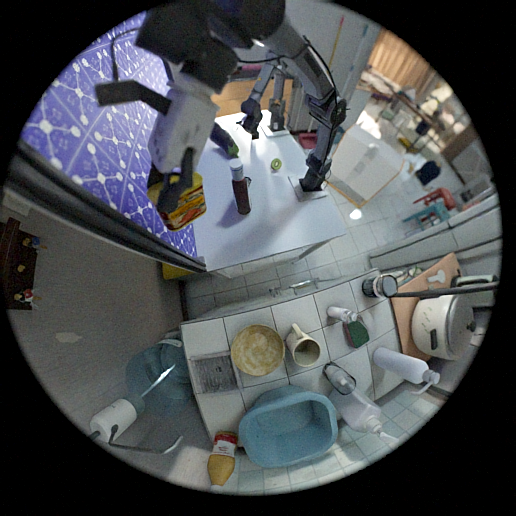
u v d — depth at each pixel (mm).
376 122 2158
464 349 197
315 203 628
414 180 1684
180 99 120
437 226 594
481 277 285
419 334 339
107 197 171
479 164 1229
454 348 211
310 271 1289
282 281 1267
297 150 743
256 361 381
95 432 118
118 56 155
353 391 289
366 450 166
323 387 360
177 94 122
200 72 109
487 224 293
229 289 1253
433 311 317
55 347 212
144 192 278
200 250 567
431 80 1380
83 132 121
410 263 804
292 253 1347
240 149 748
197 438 343
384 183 1076
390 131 2126
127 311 574
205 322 441
